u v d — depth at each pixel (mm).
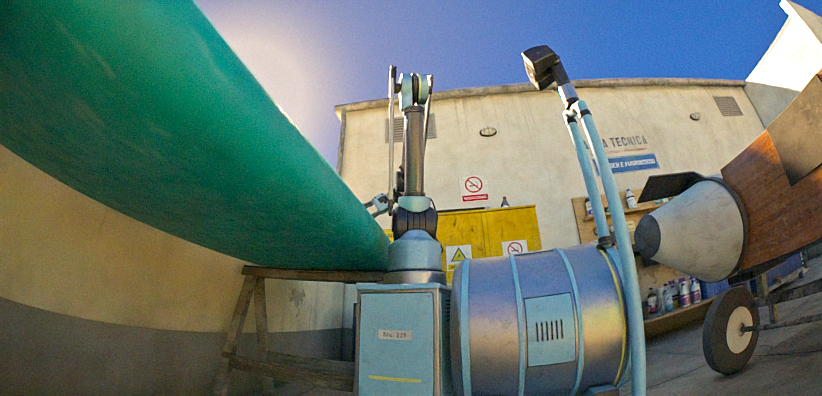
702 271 589
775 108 1745
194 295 1058
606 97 3026
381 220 3037
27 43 151
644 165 2526
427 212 930
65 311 500
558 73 788
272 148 415
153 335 800
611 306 478
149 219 704
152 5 207
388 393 582
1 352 245
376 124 3636
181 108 292
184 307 988
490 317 578
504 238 2178
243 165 410
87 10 161
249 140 377
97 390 499
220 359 1100
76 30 166
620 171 2589
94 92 236
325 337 2218
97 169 408
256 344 1382
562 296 541
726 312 588
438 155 3231
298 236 738
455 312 619
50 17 143
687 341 1182
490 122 3266
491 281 648
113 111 269
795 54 1135
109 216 735
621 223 511
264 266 1333
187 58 261
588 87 3155
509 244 2145
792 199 283
